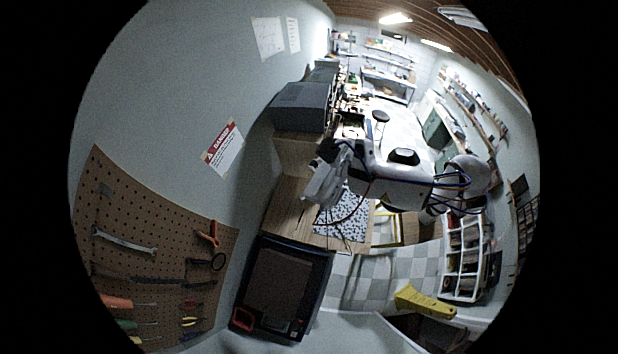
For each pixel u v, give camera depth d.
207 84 0.252
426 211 0.641
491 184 0.585
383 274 1.209
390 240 1.411
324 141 0.272
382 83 2.988
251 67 0.388
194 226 0.297
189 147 0.269
